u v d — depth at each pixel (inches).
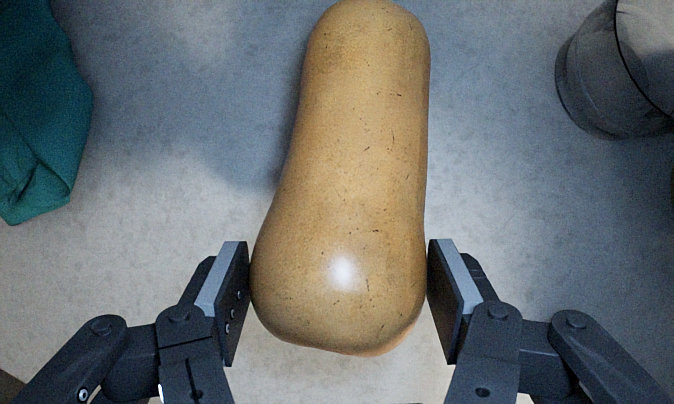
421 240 5.04
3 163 8.43
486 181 9.55
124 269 9.93
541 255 9.37
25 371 9.95
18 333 10.02
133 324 9.83
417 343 9.43
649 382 2.60
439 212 9.58
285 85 9.95
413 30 5.66
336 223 4.55
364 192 4.75
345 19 5.52
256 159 9.88
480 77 9.70
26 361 9.96
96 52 10.32
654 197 9.26
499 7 9.77
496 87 9.66
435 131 9.69
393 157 4.99
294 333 4.48
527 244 9.41
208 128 10.00
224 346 4.14
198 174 9.95
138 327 3.78
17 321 10.04
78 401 2.73
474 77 9.70
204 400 2.54
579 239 9.34
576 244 9.33
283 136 9.88
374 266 4.40
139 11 10.31
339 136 4.98
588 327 3.32
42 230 10.13
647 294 9.13
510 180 9.52
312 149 5.05
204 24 10.17
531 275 9.36
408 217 4.91
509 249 9.43
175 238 9.89
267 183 9.84
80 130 9.45
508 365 2.77
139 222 9.97
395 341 4.69
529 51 9.66
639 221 9.25
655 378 8.96
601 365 2.87
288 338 4.62
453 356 4.17
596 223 9.33
